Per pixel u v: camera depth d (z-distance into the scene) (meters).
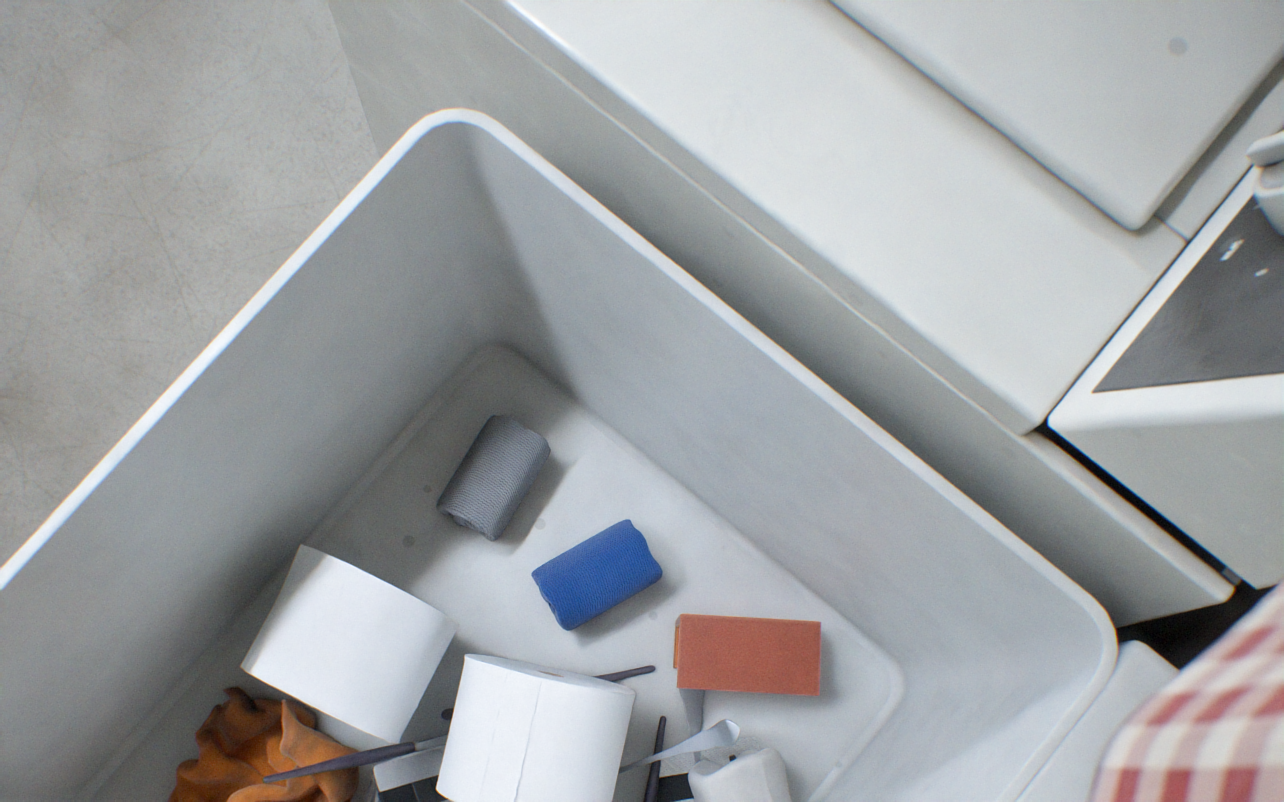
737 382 0.741
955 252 0.632
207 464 0.754
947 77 0.631
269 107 1.609
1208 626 0.984
